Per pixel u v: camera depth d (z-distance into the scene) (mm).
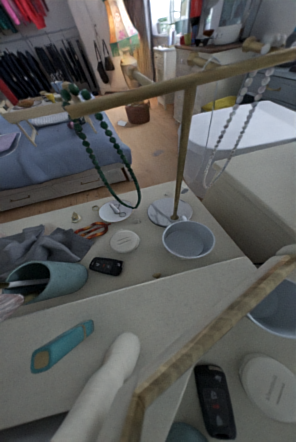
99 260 295
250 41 108
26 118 862
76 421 75
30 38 2699
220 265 201
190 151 765
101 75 2926
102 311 187
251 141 647
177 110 1894
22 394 152
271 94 875
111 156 1142
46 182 1246
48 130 1237
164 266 287
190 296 184
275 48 99
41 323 188
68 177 1256
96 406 84
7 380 160
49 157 1041
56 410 143
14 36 2637
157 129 2097
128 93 84
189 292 187
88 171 1249
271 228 278
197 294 185
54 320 188
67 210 408
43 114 866
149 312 180
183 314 175
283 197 257
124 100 86
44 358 115
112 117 2557
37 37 2708
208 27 1485
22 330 186
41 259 291
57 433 71
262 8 1003
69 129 1167
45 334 180
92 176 1320
